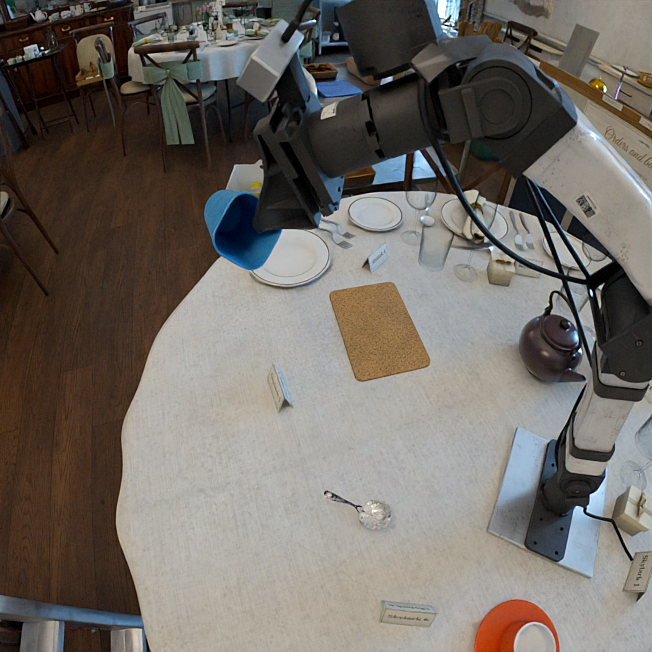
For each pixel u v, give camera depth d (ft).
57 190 8.698
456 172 5.684
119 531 1.775
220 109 11.870
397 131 0.933
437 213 3.672
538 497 1.882
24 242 7.304
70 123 10.950
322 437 2.180
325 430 2.209
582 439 1.412
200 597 1.596
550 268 3.230
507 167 0.867
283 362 2.500
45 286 6.432
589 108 4.310
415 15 0.767
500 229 3.479
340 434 2.196
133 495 1.886
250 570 1.701
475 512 1.912
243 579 1.671
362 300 2.862
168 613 1.529
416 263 3.173
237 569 1.699
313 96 1.078
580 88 4.347
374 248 3.279
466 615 1.577
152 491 1.913
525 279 3.117
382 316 2.768
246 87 0.837
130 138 10.555
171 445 2.095
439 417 2.280
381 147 0.976
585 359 2.585
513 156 0.843
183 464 2.029
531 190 1.086
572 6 9.971
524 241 3.461
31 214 6.244
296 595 1.639
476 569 1.720
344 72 5.145
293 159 1.025
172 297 6.345
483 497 1.965
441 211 3.600
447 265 3.179
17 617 1.758
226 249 1.321
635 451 2.106
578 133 0.756
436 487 2.004
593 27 9.560
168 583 1.620
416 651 1.479
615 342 0.991
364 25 0.793
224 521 1.847
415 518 1.896
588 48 4.245
